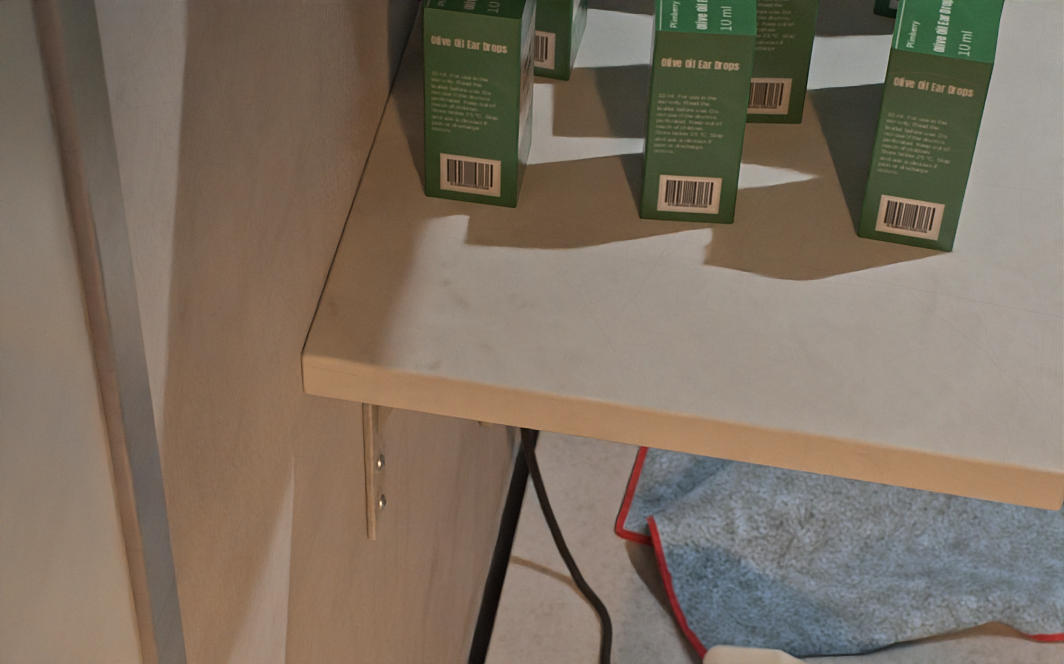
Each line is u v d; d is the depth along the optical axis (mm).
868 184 817
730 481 1442
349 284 813
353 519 944
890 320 807
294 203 747
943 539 1454
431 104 812
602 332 800
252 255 699
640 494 1472
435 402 793
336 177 808
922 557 1442
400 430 1032
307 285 785
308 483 838
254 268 704
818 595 1417
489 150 823
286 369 771
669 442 786
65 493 520
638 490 1474
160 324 607
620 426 784
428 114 816
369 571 1004
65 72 467
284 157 723
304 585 860
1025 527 1462
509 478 1517
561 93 885
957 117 787
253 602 774
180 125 599
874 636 1393
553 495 1475
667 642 1399
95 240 501
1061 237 837
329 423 861
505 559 1566
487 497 1407
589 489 1479
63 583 529
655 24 779
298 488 821
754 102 869
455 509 1264
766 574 1424
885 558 1437
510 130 815
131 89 552
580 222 837
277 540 798
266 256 718
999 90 892
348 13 788
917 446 768
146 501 573
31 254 473
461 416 796
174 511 651
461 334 797
